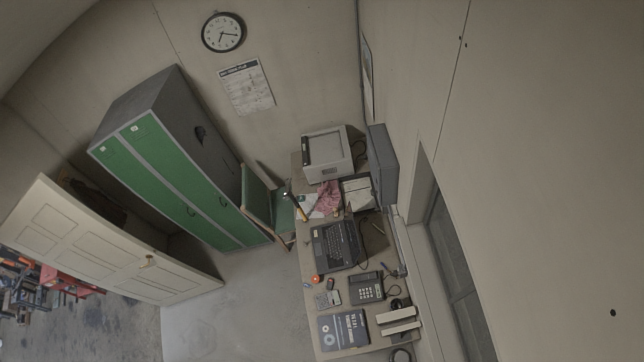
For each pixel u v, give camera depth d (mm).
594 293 203
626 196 152
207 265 2335
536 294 305
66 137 796
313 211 1773
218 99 1330
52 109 560
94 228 855
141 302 2105
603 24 113
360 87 1499
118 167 957
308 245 1677
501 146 314
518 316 359
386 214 1781
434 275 1093
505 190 332
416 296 1056
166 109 931
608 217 175
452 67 374
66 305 1868
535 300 309
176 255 2356
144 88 890
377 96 1126
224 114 1452
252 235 2187
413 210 1049
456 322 985
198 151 1266
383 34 728
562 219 235
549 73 192
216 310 2164
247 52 1131
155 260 1407
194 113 1220
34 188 398
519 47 216
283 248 2309
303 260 1636
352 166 1792
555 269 260
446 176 540
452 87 398
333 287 1576
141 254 1273
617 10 94
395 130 926
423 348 1501
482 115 336
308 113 1707
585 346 219
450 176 518
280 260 2396
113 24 512
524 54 213
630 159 140
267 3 912
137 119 802
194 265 2326
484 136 348
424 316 1024
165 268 1549
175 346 1973
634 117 125
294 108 1627
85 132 902
